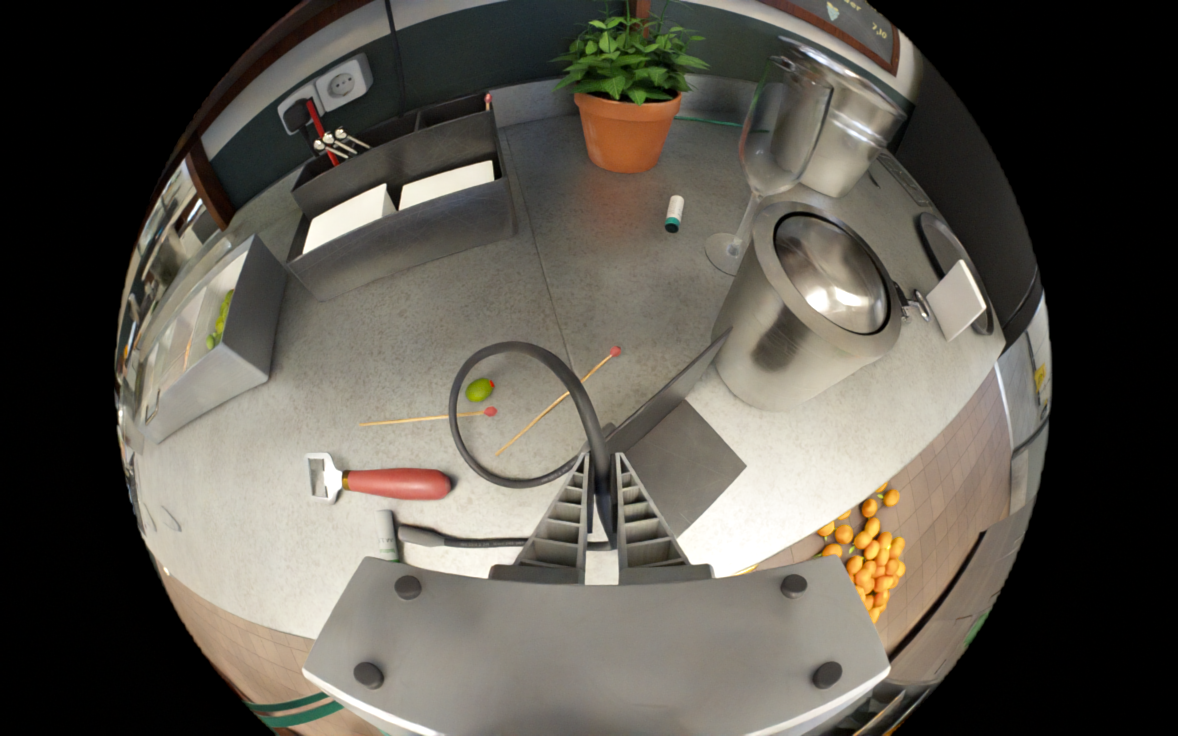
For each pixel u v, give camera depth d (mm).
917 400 273
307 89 223
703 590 61
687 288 320
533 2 264
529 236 346
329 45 195
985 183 207
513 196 372
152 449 233
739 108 473
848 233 195
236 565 203
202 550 196
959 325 270
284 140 297
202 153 160
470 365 233
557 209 361
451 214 292
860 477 248
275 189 350
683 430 268
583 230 348
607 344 298
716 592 60
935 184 432
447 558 233
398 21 221
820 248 172
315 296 310
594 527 243
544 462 262
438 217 290
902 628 770
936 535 930
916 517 990
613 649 50
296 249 273
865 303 161
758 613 53
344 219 282
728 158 411
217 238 335
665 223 339
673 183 381
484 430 271
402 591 58
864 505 1009
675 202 346
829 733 516
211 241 327
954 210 401
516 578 83
